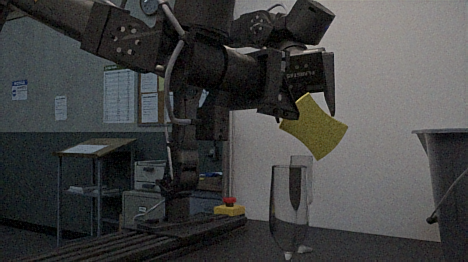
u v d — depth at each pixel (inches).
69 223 192.45
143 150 167.77
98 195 151.43
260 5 52.53
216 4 19.36
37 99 205.71
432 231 42.44
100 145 163.57
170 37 21.18
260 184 52.49
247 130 53.46
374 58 45.39
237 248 39.10
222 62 20.11
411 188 43.46
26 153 210.59
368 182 45.70
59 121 196.48
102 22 19.94
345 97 47.01
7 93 219.78
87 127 185.87
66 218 193.62
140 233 38.70
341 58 47.25
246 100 22.03
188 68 19.39
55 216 197.99
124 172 173.48
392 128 44.43
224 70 20.38
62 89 195.32
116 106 176.02
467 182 27.15
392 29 44.44
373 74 45.44
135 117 170.16
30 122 208.80
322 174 48.37
